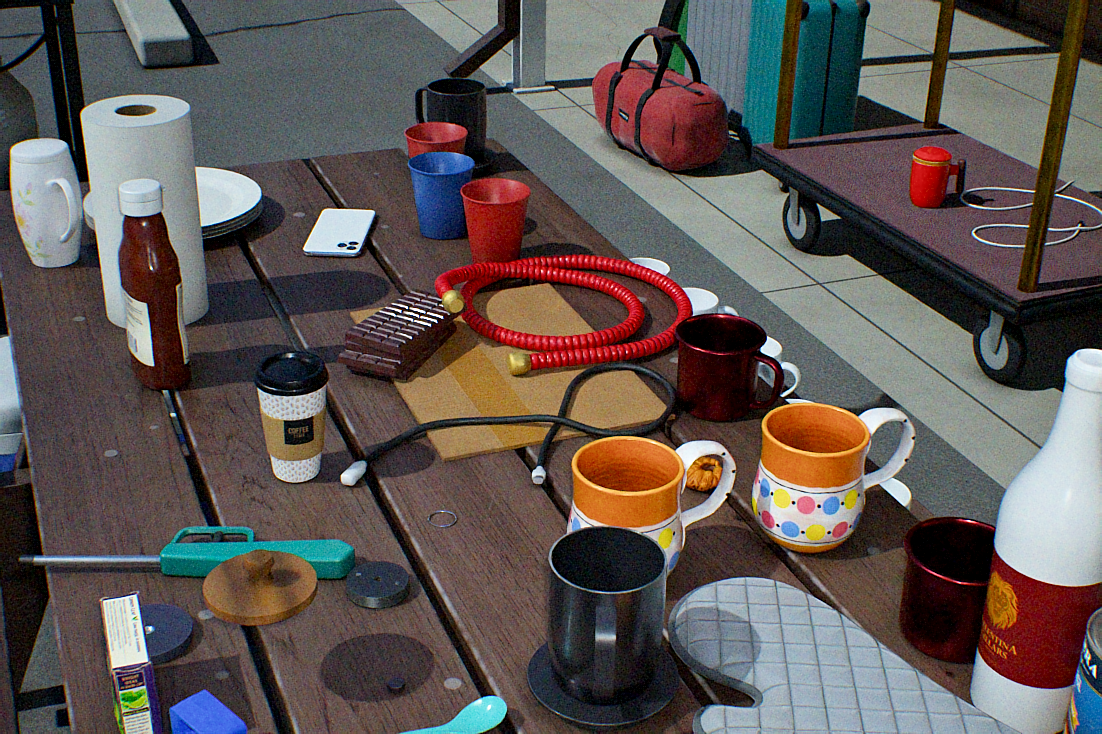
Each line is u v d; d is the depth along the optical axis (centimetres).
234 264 174.5
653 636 101.3
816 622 109.9
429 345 152.5
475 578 118.8
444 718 103.7
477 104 199.7
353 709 104.3
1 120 328.0
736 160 429.2
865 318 333.9
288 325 162.8
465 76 477.7
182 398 144.7
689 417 143.3
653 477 119.2
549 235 184.5
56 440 137.0
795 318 333.1
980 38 561.2
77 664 108.1
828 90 391.8
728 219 387.0
